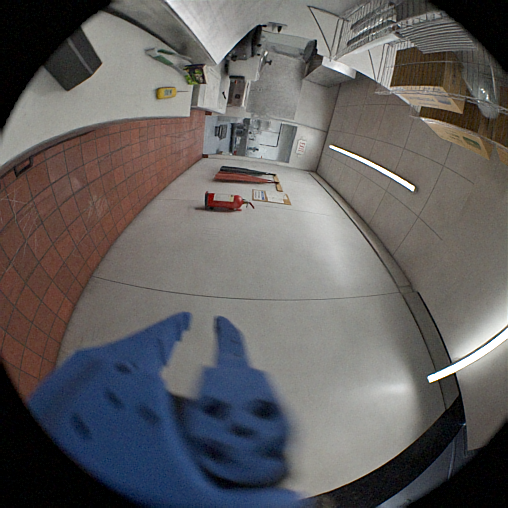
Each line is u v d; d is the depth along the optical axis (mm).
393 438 301
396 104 1205
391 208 1634
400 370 659
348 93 2157
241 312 885
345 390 595
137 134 1002
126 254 978
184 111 417
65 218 463
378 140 1714
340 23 237
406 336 860
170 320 70
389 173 1558
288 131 7454
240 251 1260
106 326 564
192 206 1640
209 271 1058
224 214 1617
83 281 646
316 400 556
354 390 592
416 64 204
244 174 2513
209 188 2055
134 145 1023
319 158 3647
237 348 61
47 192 278
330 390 598
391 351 773
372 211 1979
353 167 2373
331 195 2682
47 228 321
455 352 449
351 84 1985
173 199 1702
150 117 271
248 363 52
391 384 594
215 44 214
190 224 1399
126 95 142
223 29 163
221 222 1504
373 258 1527
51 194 313
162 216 1417
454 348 470
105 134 614
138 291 804
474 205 464
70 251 529
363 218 2170
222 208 1702
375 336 862
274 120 2983
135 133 967
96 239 796
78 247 606
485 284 374
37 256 249
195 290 926
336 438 382
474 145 289
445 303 650
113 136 708
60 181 360
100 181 738
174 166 2062
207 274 1036
